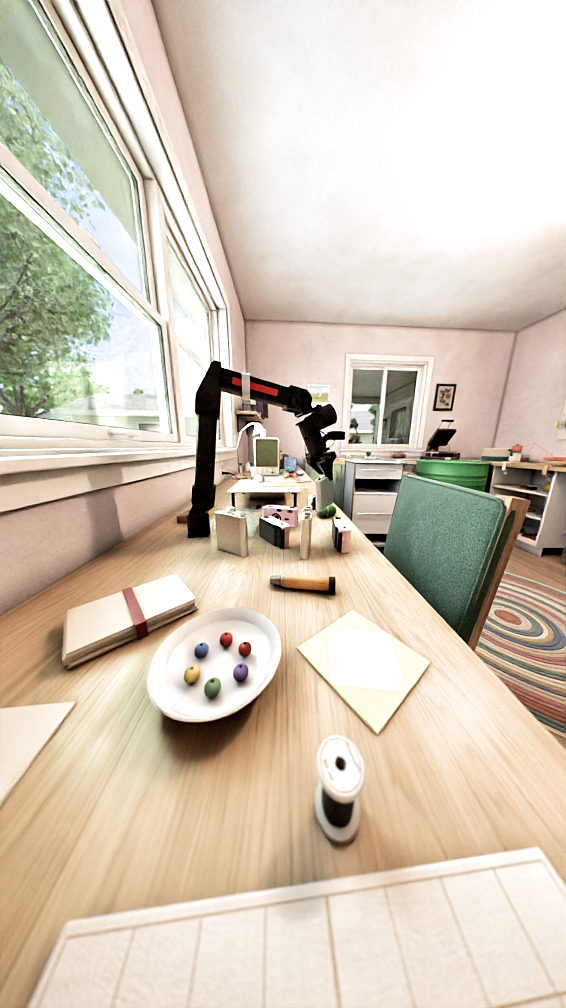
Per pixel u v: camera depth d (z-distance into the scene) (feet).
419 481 2.263
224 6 2.503
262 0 2.466
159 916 0.402
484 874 0.445
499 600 5.129
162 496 2.729
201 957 0.370
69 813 0.530
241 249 5.641
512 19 2.551
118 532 1.989
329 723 0.709
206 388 1.837
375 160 3.848
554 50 2.746
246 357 9.115
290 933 0.390
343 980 0.355
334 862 0.472
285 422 9.768
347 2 2.470
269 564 1.657
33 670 0.864
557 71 2.900
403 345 9.308
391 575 1.534
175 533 2.219
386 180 4.135
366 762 0.622
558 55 2.781
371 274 6.403
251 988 0.350
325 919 0.401
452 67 2.886
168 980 0.354
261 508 3.146
